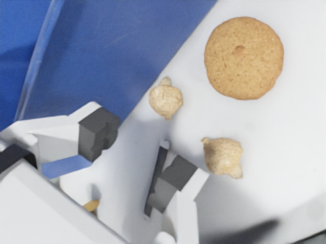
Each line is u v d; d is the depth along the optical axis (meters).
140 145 0.310
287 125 0.181
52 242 0.062
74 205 0.070
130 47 0.195
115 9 0.151
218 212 0.250
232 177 0.220
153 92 0.238
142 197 0.329
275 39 0.161
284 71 0.171
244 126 0.210
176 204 0.085
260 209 0.215
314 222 0.179
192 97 0.241
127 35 0.180
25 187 0.070
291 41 0.160
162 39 0.205
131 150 0.324
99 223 0.068
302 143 0.175
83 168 0.381
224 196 0.241
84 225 0.066
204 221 0.265
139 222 0.345
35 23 0.386
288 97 0.175
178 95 0.237
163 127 0.277
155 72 0.249
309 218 0.182
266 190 0.207
